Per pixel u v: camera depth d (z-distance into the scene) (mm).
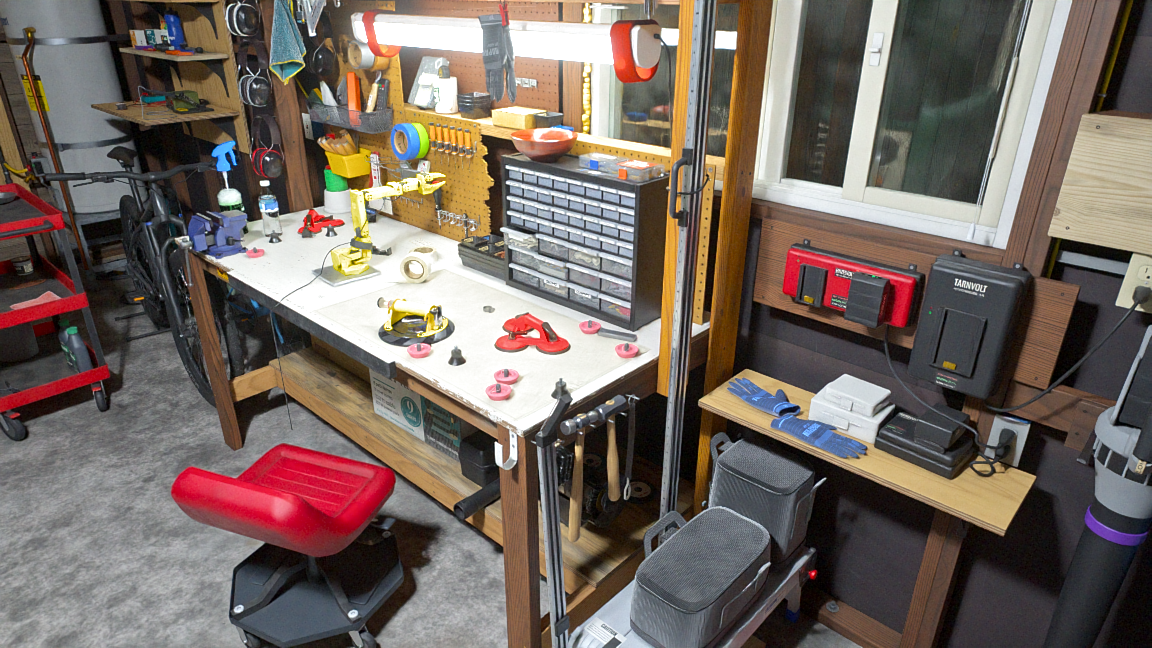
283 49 2451
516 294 2200
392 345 1882
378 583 2187
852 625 2146
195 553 2461
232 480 1830
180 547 2487
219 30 3665
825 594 2256
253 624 2052
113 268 4933
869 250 1721
